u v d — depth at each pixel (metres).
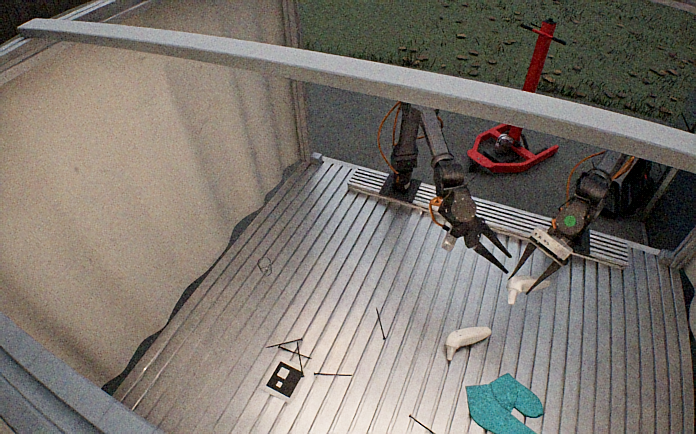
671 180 2.088
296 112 1.400
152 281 0.973
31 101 0.573
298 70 0.357
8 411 0.149
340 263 1.196
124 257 0.856
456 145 2.951
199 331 1.035
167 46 0.404
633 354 0.957
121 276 0.859
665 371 0.915
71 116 0.656
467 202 0.823
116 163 0.786
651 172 2.376
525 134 3.053
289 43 1.214
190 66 0.911
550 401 0.886
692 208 1.805
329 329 1.039
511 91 0.315
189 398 0.905
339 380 0.940
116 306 0.889
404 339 1.028
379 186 1.419
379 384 0.932
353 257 1.213
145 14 0.730
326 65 0.352
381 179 1.445
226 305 1.097
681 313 1.034
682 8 0.717
